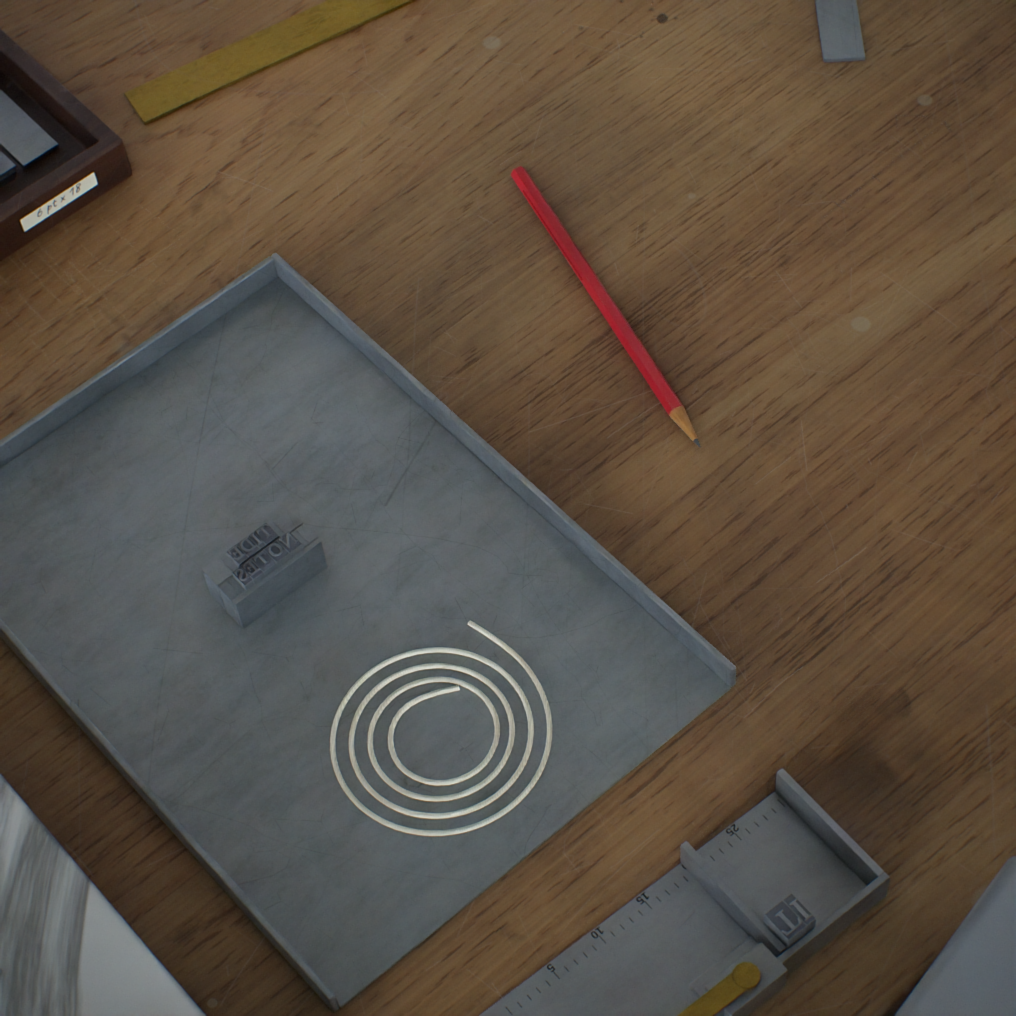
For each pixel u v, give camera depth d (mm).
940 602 873
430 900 816
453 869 822
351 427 936
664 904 809
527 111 1030
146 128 1041
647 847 824
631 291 968
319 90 1047
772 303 959
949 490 901
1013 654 858
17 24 1086
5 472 935
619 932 804
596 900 814
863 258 970
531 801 836
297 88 1048
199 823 840
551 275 976
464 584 890
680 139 1014
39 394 959
